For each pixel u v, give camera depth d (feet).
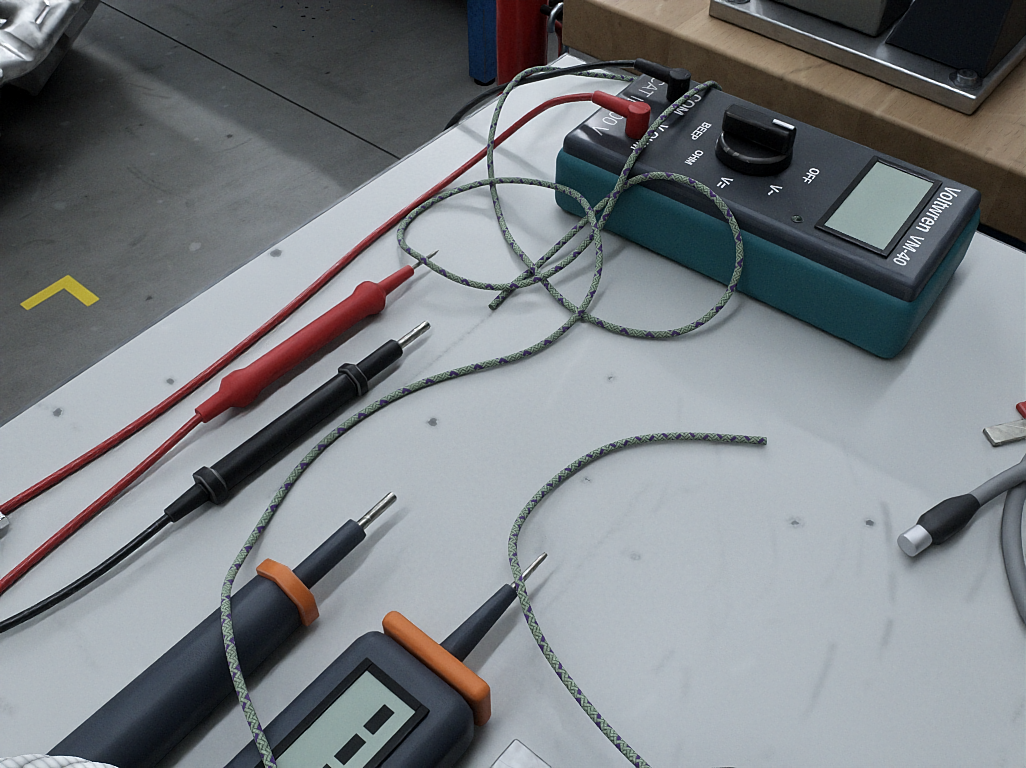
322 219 1.564
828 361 1.360
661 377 1.341
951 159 1.724
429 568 1.143
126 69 7.407
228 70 7.387
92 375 1.343
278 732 0.924
